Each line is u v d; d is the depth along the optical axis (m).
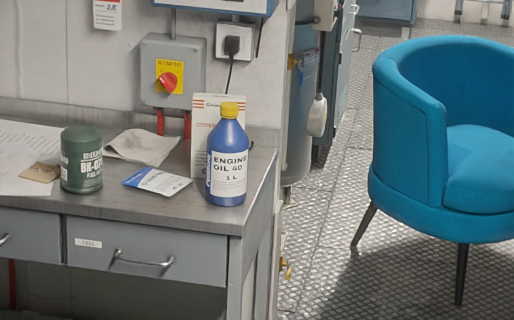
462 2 6.892
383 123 3.910
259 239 2.722
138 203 2.509
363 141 5.199
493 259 4.213
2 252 2.595
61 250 2.580
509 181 3.778
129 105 2.878
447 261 4.182
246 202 2.539
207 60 2.791
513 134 4.175
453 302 3.912
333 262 4.133
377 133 3.978
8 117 2.932
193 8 2.624
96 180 2.540
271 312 3.020
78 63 2.859
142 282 3.076
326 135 4.873
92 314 3.147
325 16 4.000
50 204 2.508
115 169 2.668
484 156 3.846
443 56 4.166
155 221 2.475
